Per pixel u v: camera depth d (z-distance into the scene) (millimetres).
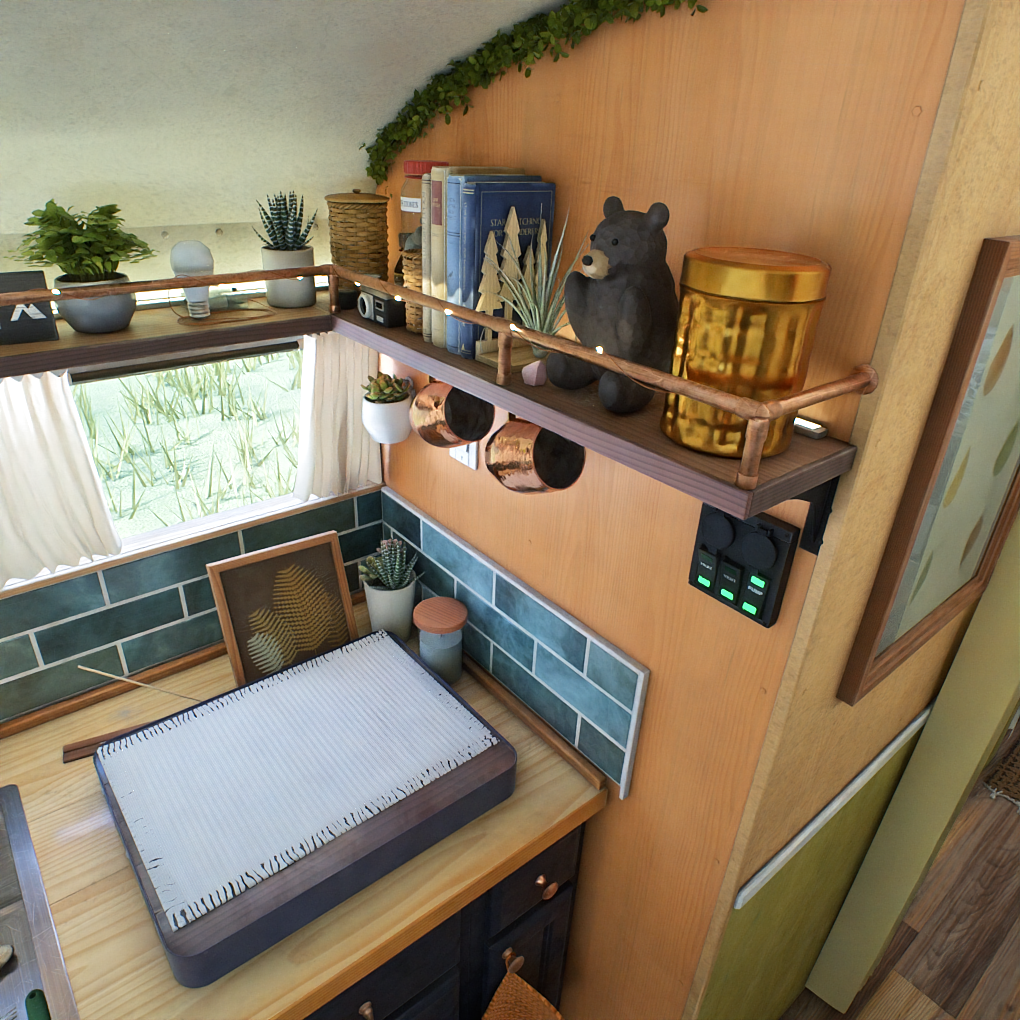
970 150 541
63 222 802
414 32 759
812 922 1375
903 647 918
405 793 953
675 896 1006
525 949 1148
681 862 975
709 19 631
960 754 1220
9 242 870
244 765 980
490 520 1121
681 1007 1065
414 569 1344
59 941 809
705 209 686
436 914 876
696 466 575
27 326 808
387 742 1029
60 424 951
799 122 595
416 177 892
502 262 788
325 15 687
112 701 1156
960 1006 1630
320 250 1126
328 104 909
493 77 858
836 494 655
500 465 811
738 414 527
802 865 1116
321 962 805
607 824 1090
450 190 760
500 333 716
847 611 770
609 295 654
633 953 1129
